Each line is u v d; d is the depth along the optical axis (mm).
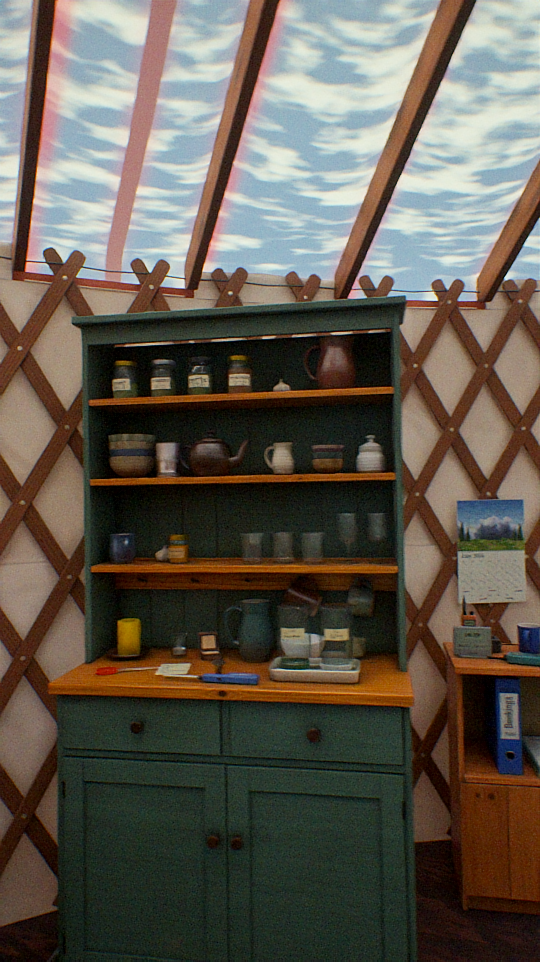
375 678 1805
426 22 1747
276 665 1896
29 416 2267
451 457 2701
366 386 2109
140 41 1665
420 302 2709
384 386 2099
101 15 1601
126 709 1805
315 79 1825
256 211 2263
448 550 2663
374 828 1696
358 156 2092
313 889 1720
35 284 2285
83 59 1693
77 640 2313
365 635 2098
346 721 1704
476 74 1865
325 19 1684
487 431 2716
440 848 2594
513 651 2396
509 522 2668
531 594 2711
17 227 2035
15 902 2212
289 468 1992
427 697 2669
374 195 2181
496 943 2060
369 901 1696
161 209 2206
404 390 2642
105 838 1817
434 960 1989
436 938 2084
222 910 1753
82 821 1822
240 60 1728
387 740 1686
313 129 1968
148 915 1794
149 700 1794
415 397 2689
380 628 2091
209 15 1641
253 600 2082
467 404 2671
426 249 2529
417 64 1842
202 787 1766
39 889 2247
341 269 2541
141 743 1796
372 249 2516
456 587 2689
